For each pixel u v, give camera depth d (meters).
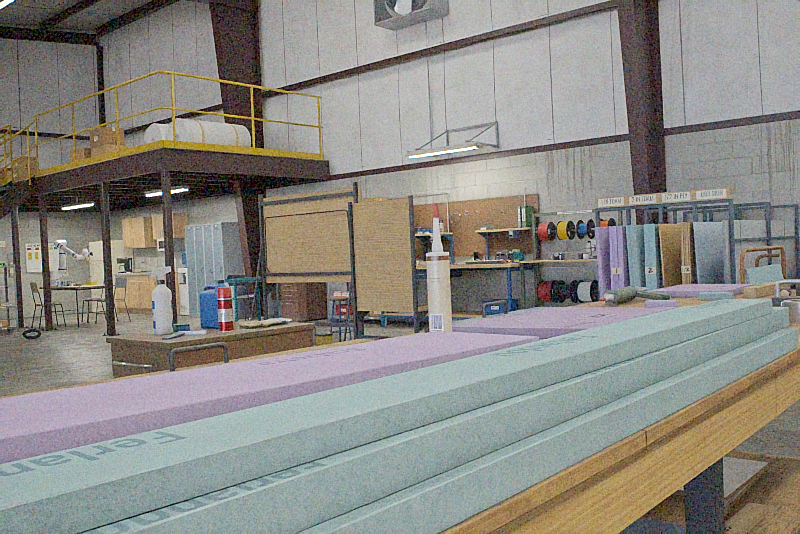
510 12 10.768
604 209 7.239
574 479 0.741
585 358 0.832
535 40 10.541
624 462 0.856
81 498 0.402
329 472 0.518
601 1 9.864
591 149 9.879
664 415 0.930
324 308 13.181
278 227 9.446
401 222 7.759
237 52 13.868
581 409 0.802
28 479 0.419
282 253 9.420
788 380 1.413
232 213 14.904
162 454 0.465
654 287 6.855
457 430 0.632
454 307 11.459
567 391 0.779
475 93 11.223
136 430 0.787
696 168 9.000
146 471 0.432
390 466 0.566
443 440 0.617
